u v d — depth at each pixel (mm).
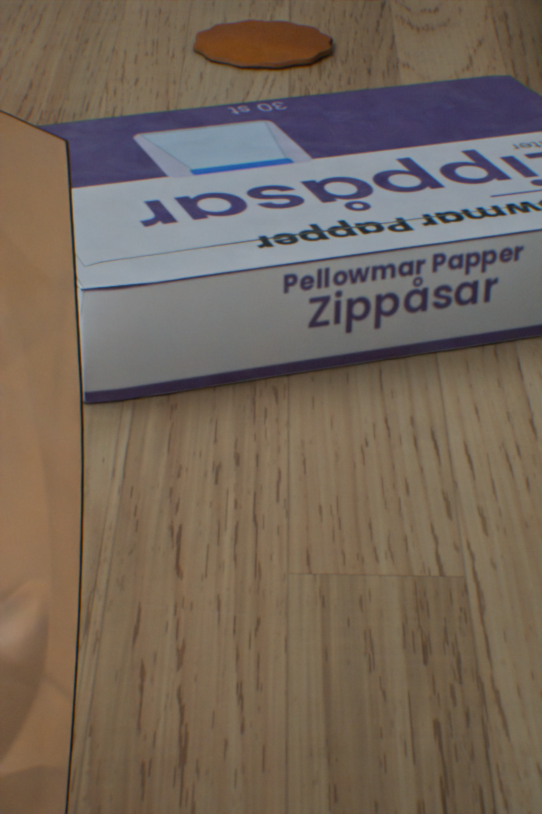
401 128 676
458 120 683
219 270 577
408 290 600
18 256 241
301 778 439
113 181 632
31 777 276
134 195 622
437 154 656
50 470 252
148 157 649
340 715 458
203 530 525
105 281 569
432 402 587
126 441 564
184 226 602
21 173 235
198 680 469
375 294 597
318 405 585
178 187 628
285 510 534
